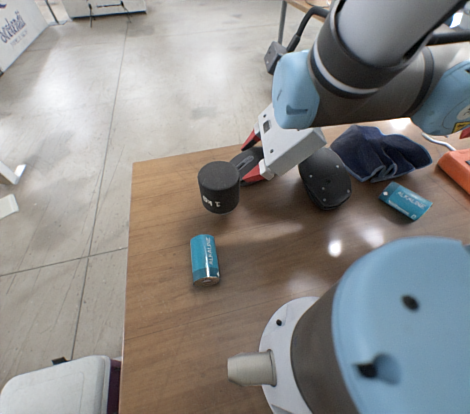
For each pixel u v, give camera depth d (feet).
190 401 0.720
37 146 6.421
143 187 1.306
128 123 7.030
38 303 3.743
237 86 8.375
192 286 0.946
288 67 0.565
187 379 0.754
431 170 1.328
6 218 4.858
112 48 11.297
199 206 1.208
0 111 7.709
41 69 9.882
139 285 0.954
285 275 0.964
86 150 6.246
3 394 2.276
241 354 0.663
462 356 0.230
